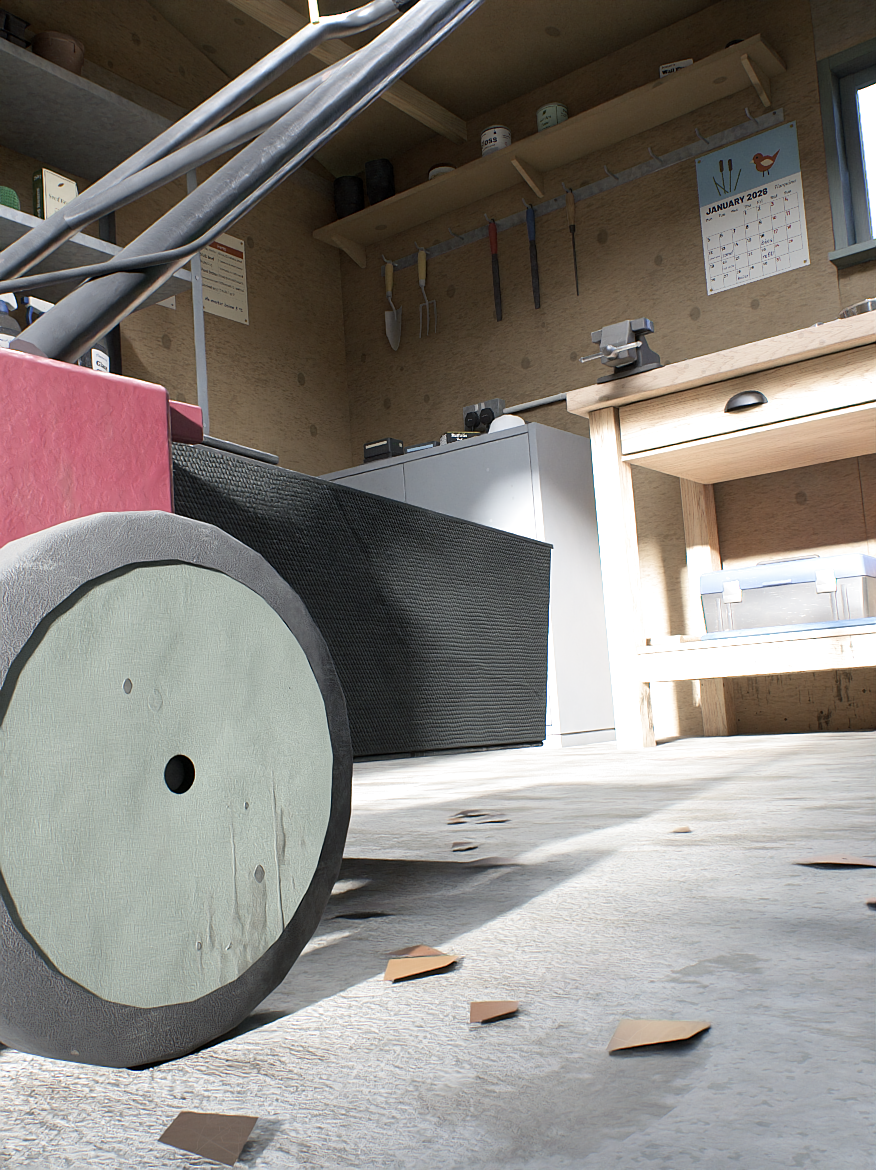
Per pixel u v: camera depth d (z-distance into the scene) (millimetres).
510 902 723
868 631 2363
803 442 2688
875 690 2927
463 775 2071
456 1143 333
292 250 3989
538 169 3620
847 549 2988
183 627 457
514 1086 378
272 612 497
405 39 763
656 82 3188
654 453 2700
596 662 3155
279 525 698
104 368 2863
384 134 4041
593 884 771
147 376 3389
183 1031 434
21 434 484
